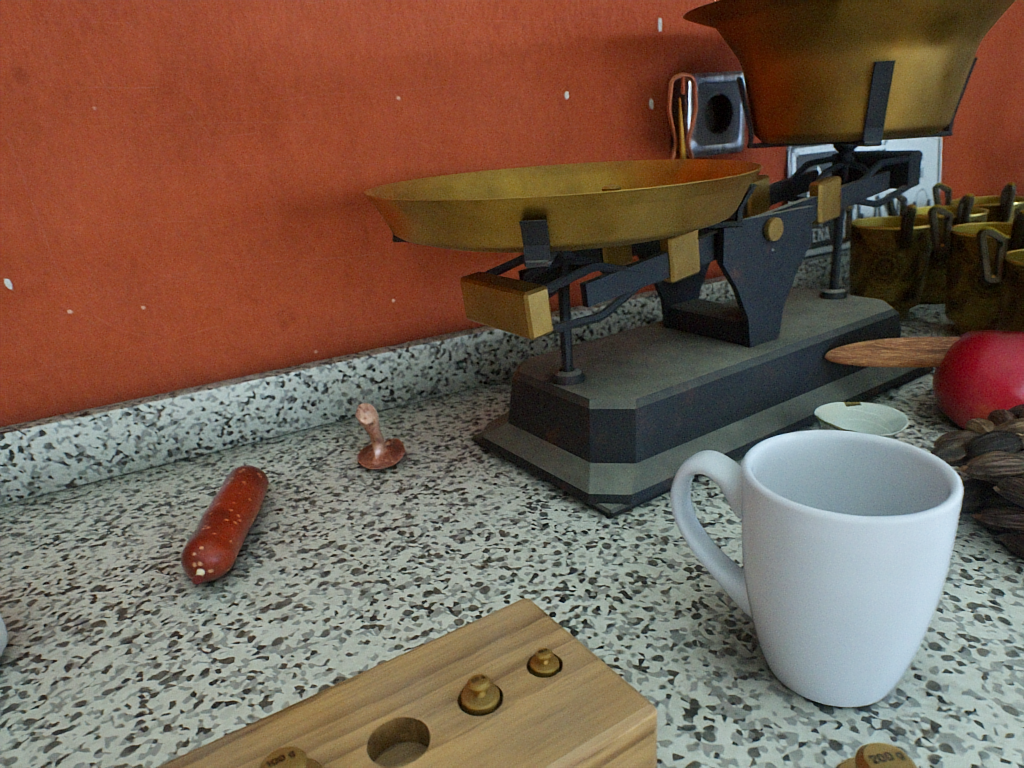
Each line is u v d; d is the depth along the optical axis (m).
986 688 0.324
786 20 0.569
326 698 0.289
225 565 0.437
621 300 0.504
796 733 0.309
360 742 0.267
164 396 0.608
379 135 0.647
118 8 0.532
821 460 0.348
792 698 0.327
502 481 0.544
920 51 0.558
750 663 0.349
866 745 0.253
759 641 0.337
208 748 0.269
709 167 0.540
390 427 0.658
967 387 0.546
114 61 0.539
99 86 0.539
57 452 0.573
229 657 0.380
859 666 0.299
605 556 0.442
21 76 0.516
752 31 0.600
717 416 0.543
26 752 0.329
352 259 0.665
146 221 0.578
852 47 0.562
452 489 0.537
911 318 0.861
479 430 0.637
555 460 0.530
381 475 0.568
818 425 0.598
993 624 0.363
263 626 0.402
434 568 0.443
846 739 0.304
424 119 0.662
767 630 0.320
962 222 0.840
